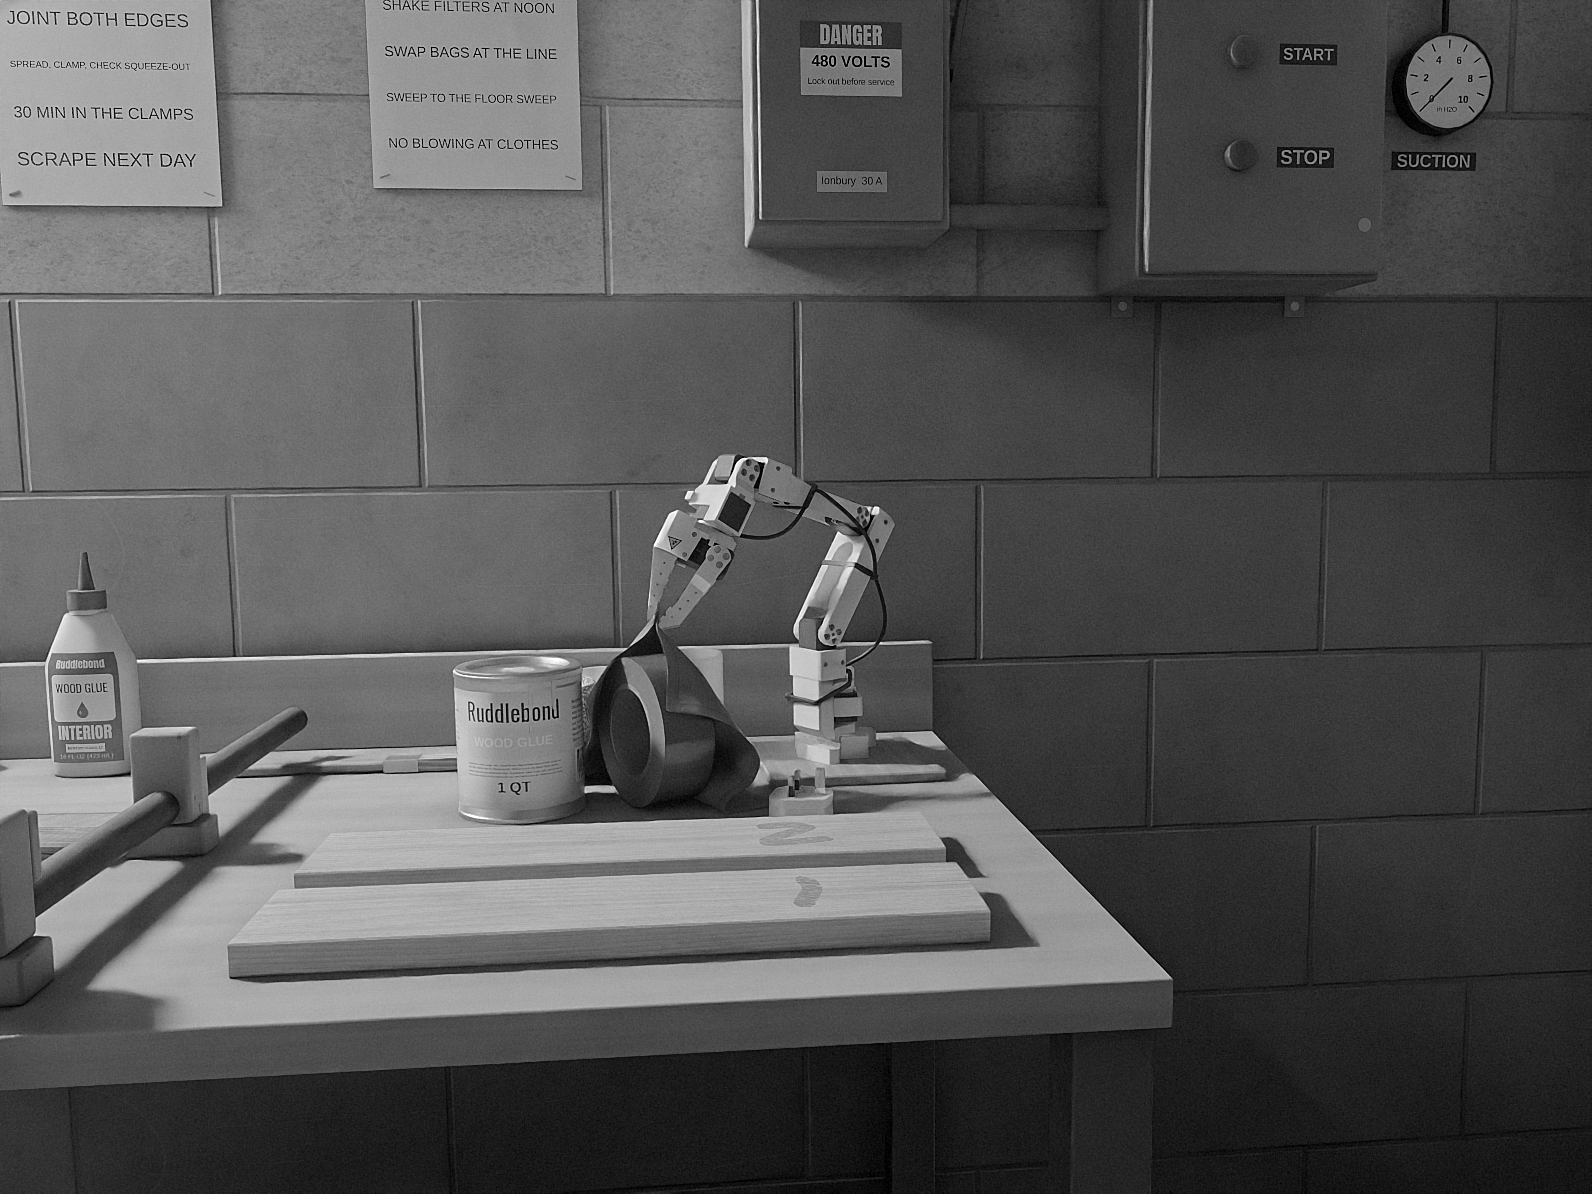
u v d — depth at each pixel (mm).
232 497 1387
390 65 1355
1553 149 1486
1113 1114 774
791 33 1270
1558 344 1511
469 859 928
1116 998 751
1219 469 1488
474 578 1420
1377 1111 1594
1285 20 1301
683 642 1450
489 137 1372
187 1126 1454
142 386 1366
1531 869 1579
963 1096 1539
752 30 1272
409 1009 722
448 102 1364
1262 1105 1578
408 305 1383
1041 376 1457
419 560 1413
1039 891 908
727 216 1405
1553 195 1492
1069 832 1517
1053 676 1495
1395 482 1510
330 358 1381
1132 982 751
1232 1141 1579
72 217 1342
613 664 1162
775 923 798
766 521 1445
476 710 1090
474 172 1374
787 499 1203
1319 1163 1594
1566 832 1578
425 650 1424
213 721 1379
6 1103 1432
